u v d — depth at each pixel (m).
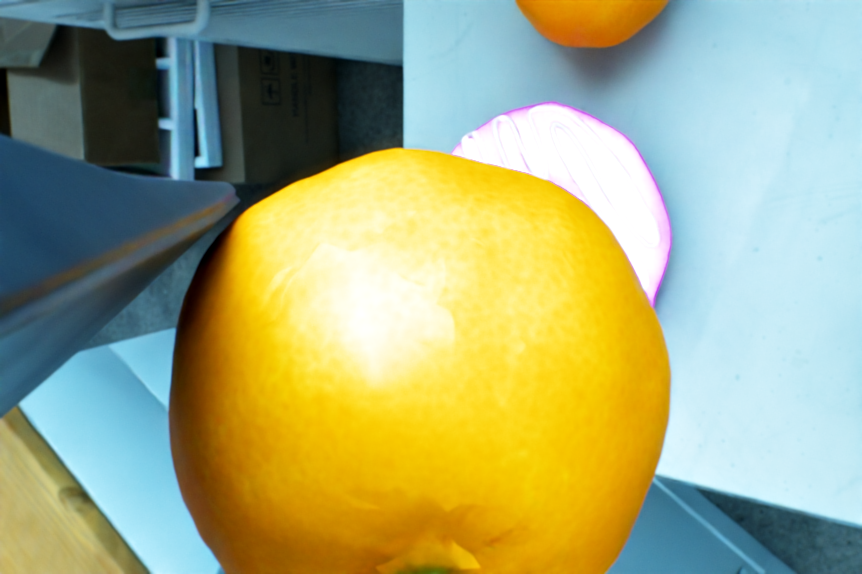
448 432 0.069
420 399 0.068
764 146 0.281
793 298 0.284
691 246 0.301
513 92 0.332
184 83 1.251
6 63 1.142
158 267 0.071
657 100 0.300
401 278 0.071
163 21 0.803
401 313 0.070
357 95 1.434
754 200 0.286
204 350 0.075
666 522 1.090
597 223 0.087
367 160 0.086
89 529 0.688
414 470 0.069
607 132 0.284
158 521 0.725
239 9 0.720
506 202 0.081
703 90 0.290
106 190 0.058
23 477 0.734
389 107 1.400
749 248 0.290
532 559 0.076
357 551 0.073
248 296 0.075
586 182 0.282
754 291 0.291
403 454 0.068
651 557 1.011
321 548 0.073
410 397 0.068
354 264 0.072
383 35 0.905
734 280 0.294
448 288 0.072
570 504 0.075
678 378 0.312
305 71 1.381
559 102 0.321
